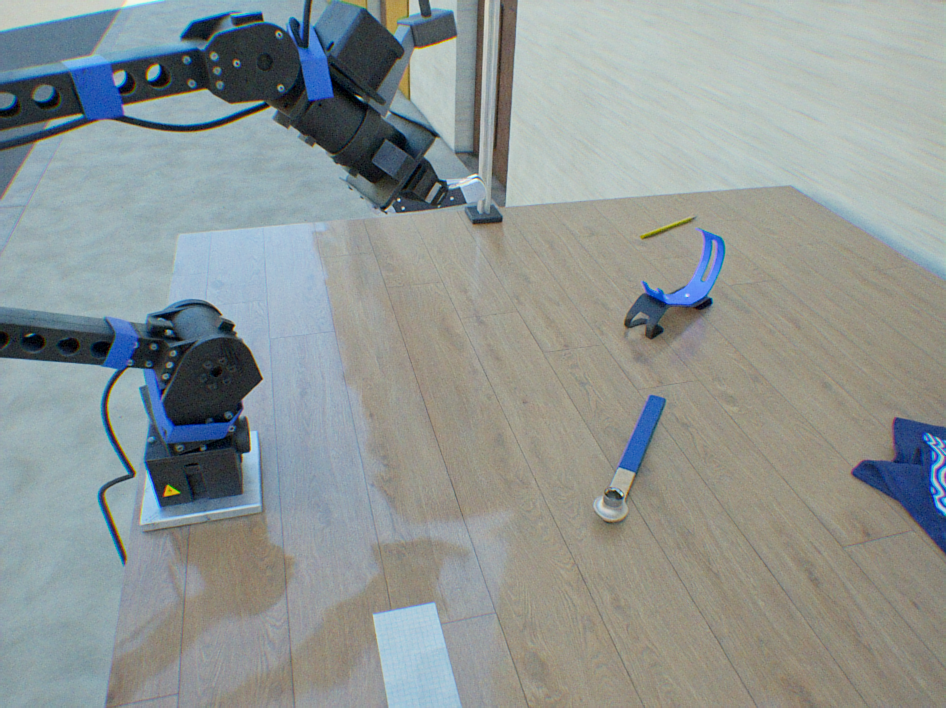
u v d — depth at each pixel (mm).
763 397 923
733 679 597
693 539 724
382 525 729
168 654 602
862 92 1399
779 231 1356
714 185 1913
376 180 682
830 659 614
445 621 638
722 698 583
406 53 644
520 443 838
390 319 1056
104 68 511
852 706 578
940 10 1209
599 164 2539
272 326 1031
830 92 1478
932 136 1264
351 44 600
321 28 622
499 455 820
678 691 587
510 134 3362
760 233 1346
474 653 612
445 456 816
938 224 1280
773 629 638
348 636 622
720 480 795
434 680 590
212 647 609
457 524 733
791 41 1562
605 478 794
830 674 602
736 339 1037
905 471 786
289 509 743
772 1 1599
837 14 1427
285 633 623
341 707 569
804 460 826
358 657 606
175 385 647
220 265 1181
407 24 638
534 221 1359
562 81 2731
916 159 1304
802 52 1536
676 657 613
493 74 1209
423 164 695
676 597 665
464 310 1082
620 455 825
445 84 4314
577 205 1429
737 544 719
